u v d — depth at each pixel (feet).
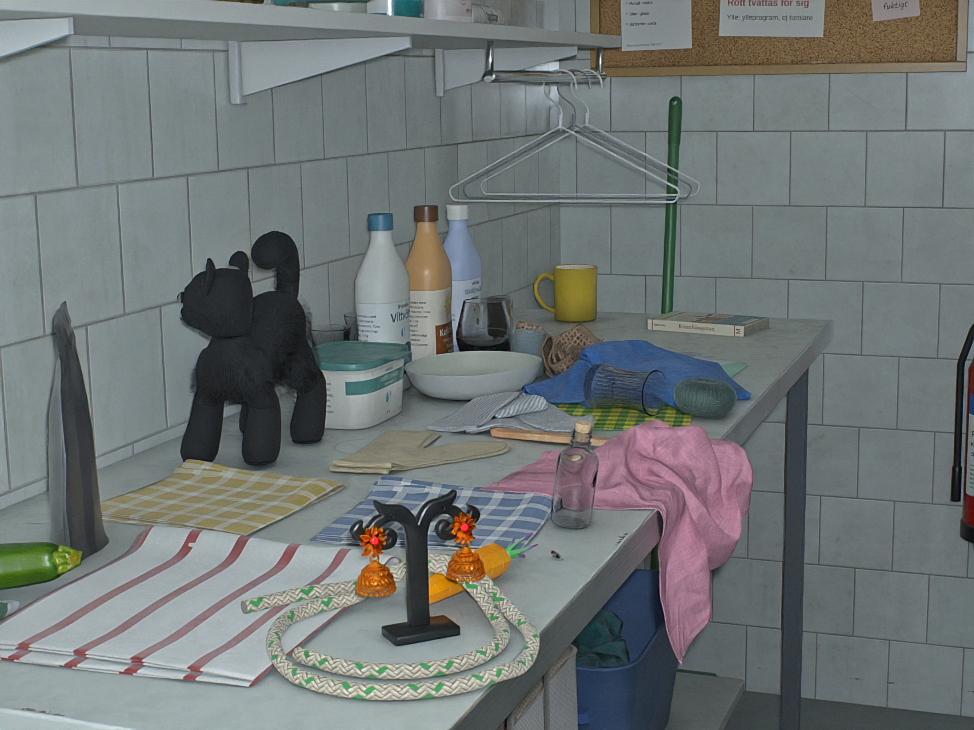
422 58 8.364
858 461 10.384
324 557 4.394
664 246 10.397
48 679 3.615
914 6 9.698
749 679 10.931
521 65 8.357
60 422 4.442
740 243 10.411
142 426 5.931
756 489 10.671
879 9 9.777
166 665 3.624
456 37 6.497
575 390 6.705
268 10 4.885
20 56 5.122
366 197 7.769
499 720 3.579
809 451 10.492
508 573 4.351
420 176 8.415
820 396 10.399
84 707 3.447
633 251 10.686
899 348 10.156
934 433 10.171
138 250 5.849
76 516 4.505
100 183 5.593
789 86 10.113
